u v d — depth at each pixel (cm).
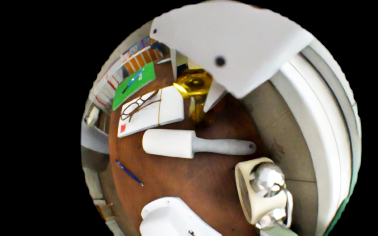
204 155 20.8
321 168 7.0
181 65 9.4
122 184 16.9
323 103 7.4
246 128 22.9
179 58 8.3
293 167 16.5
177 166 19.9
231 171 20.1
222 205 18.8
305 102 7.1
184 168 19.9
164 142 15.7
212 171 20.3
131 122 19.7
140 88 23.4
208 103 10.6
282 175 8.6
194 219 16.6
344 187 5.2
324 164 6.5
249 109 25.5
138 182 17.3
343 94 6.0
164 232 10.0
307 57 10.2
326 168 6.3
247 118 23.5
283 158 19.1
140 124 19.8
